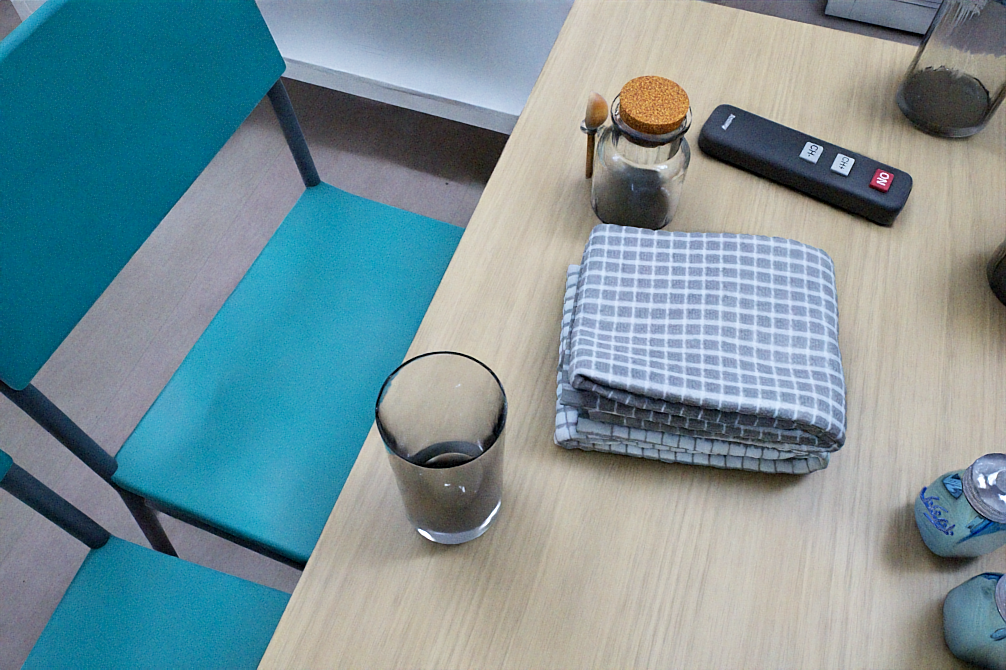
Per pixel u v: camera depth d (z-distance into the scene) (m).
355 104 1.788
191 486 0.836
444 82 1.486
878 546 0.507
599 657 0.470
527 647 0.473
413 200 1.639
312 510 0.821
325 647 0.472
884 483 0.529
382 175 1.675
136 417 1.372
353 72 1.499
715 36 0.773
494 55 1.528
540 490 0.525
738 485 0.528
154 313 1.486
